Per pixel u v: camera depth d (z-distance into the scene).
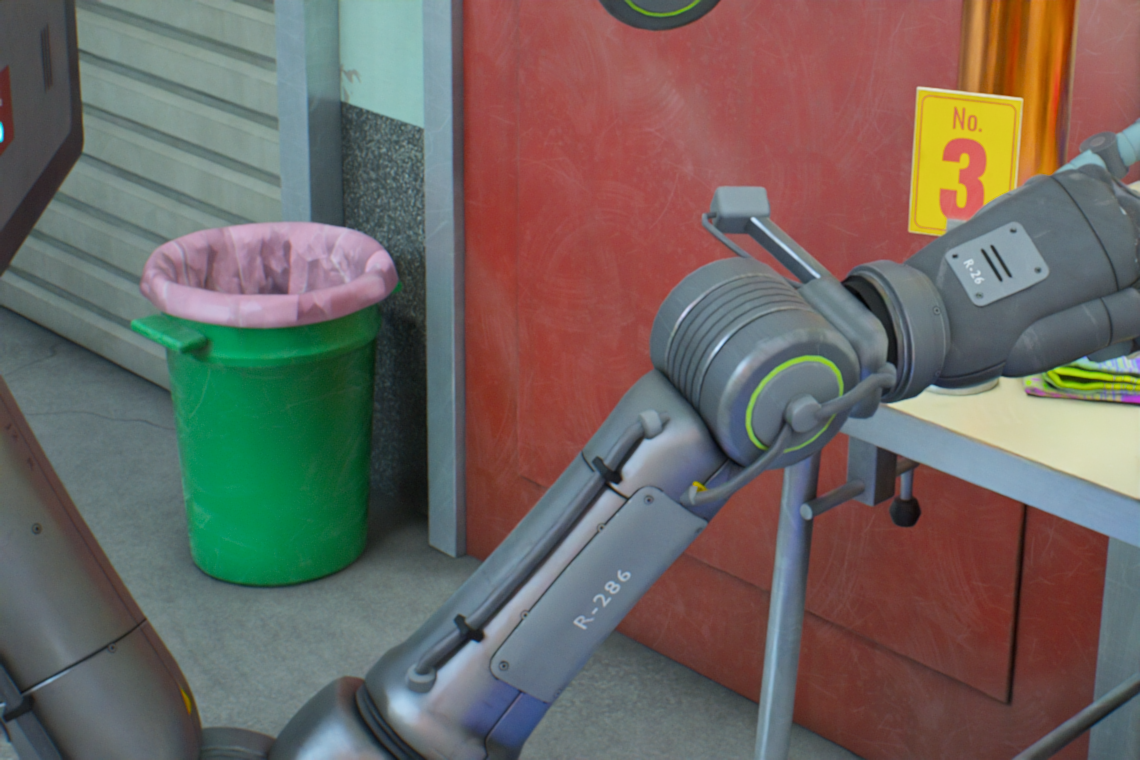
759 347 0.878
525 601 0.891
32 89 1.112
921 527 1.989
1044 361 0.960
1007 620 1.943
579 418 2.287
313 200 2.525
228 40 2.609
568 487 0.905
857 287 0.943
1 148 1.041
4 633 0.828
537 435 2.341
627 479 0.892
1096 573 1.870
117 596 0.871
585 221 2.214
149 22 2.740
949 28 1.845
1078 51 1.769
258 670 2.212
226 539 2.363
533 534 0.902
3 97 1.045
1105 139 1.043
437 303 2.396
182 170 2.739
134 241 2.864
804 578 1.294
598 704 2.186
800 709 2.160
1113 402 1.184
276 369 2.283
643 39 2.100
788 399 0.890
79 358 2.989
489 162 2.308
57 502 0.855
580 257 2.231
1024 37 1.286
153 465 2.670
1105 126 1.766
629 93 2.130
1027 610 1.932
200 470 2.345
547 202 2.248
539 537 0.899
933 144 1.167
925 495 1.978
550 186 2.239
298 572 2.385
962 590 1.972
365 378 2.384
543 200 2.252
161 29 2.725
